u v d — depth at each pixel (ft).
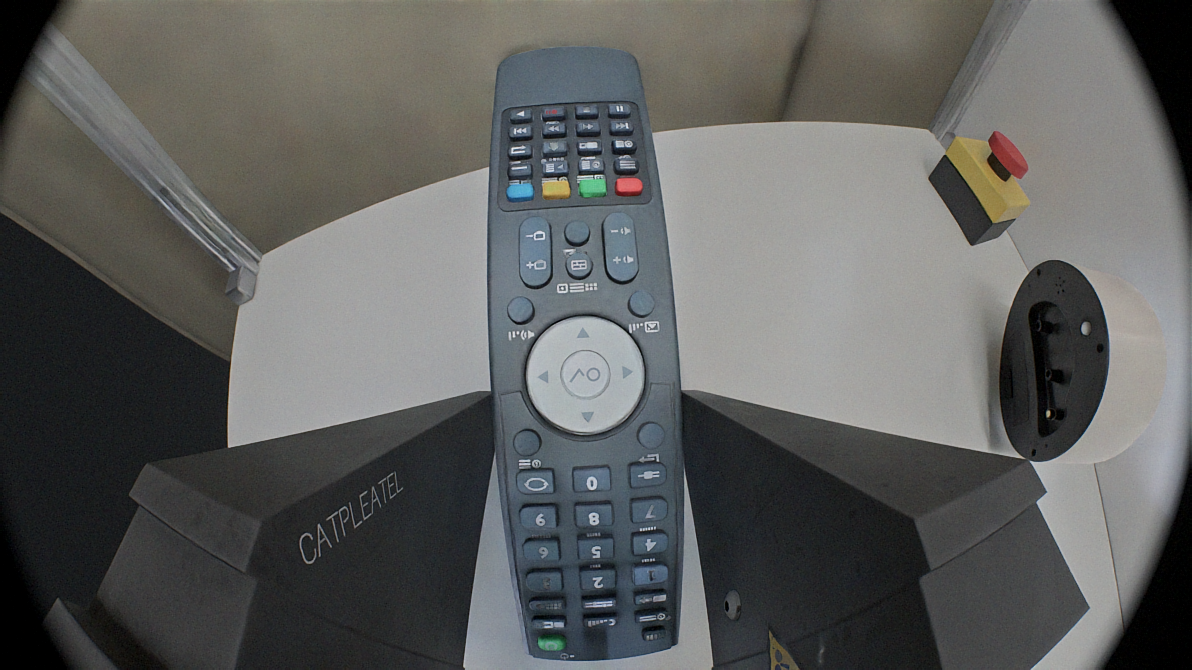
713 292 0.594
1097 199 0.272
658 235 0.354
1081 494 0.302
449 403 0.281
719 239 0.633
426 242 0.669
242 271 0.627
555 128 0.364
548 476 0.314
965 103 0.604
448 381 0.562
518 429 0.327
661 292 0.346
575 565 0.308
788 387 0.526
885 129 0.775
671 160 0.714
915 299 0.566
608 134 0.371
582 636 0.296
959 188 0.591
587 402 0.329
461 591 0.214
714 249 0.626
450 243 0.663
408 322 0.605
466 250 0.654
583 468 0.316
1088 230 0.321
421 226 0.685
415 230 0.683
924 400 0.490
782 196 0.669
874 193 0.672
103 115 0.180
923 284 0.577
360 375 0.573
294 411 0.552
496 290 0.345
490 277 0.347
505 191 0.360
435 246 0.663
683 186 0.684
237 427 0.541
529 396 0.341
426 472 0.188
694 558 0.443
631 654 0.292
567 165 0.358
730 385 0.534
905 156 0.730
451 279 0.632
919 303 0.562
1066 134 0.303
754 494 0.177
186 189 0.431
